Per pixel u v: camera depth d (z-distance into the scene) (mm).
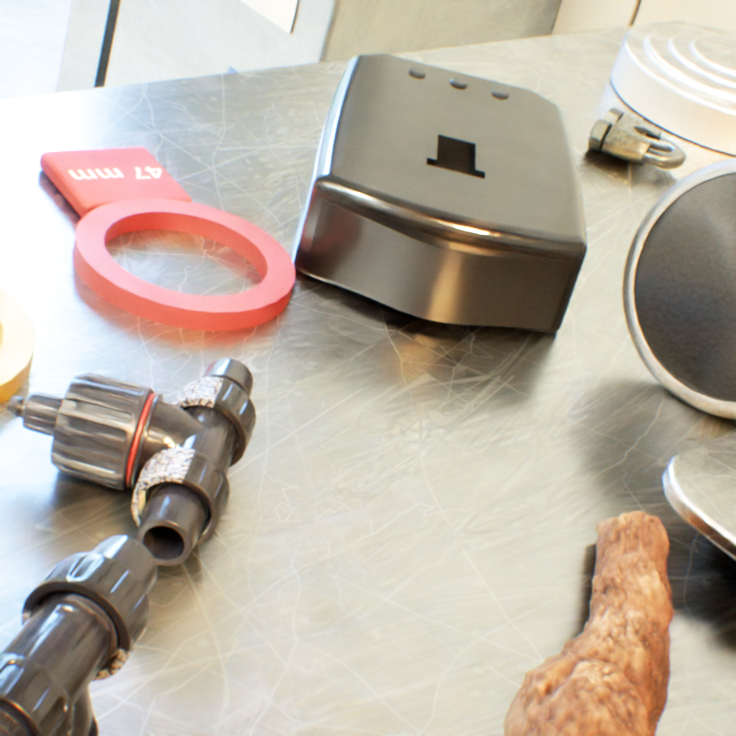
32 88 2758
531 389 543
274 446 487
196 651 414
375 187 553
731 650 461
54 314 515
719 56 749
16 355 483
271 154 631
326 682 416
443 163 592
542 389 544
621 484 512
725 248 548
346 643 428
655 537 462
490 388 538
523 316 563
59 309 518
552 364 558
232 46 1171
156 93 649
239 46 1167
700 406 552
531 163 594
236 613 428
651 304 557
